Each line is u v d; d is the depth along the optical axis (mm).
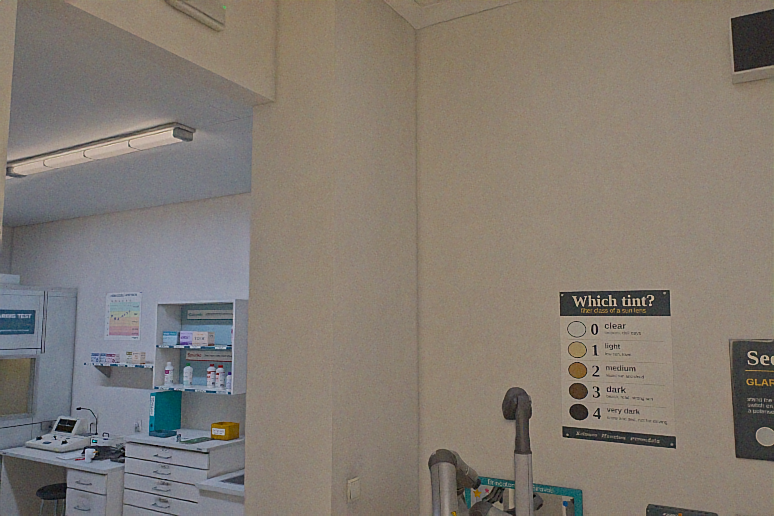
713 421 2240
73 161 3449
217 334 4539
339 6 2449
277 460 2356
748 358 2194
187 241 4812
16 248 6029
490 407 2670
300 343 2353
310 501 2261
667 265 2367
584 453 2456
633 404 2381
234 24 2353
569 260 2558
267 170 2522
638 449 2357
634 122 2478
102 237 5358
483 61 2843
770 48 2162
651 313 2379
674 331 2333
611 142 2517
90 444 4891
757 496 2151
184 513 3940
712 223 2302
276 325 2421
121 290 5161
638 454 2356
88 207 5110
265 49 2503
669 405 2317
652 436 2336
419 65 3016
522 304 2641
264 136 2548
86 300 5389
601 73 2564
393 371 2658
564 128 2621
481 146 2808
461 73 2895
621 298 2439
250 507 2401
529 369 2599
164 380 4584
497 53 2811
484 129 2808
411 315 2831
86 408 5248
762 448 2147
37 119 2933
